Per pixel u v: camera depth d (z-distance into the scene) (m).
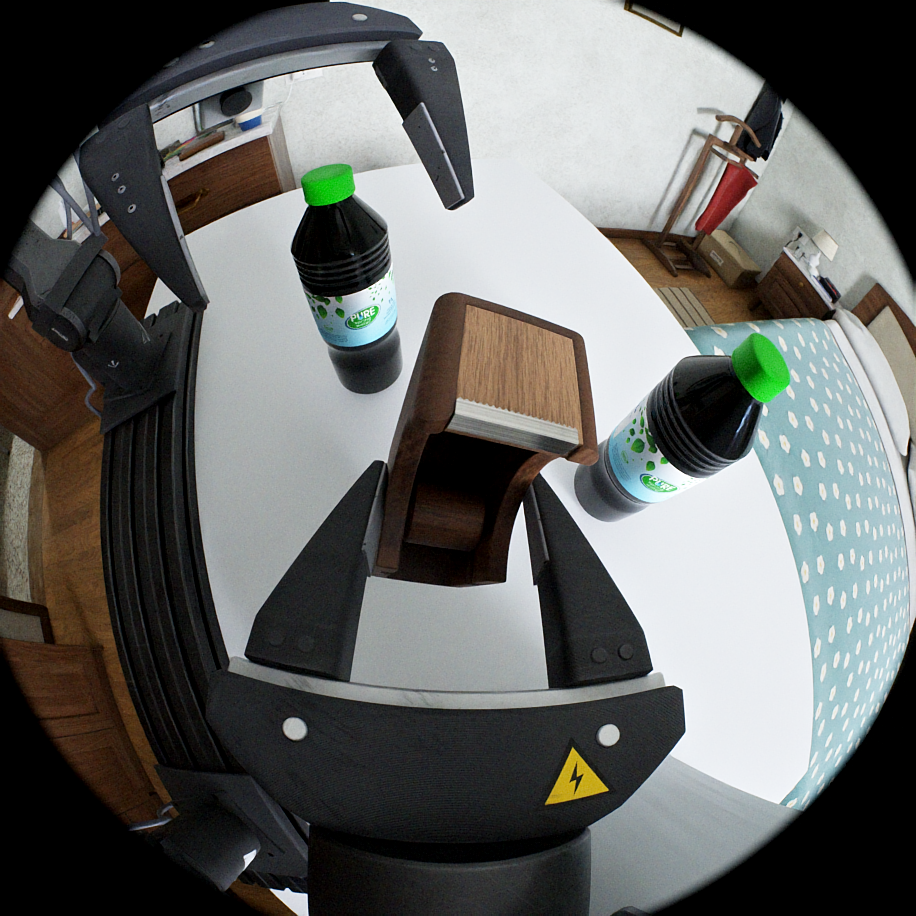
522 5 0.323
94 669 0.594
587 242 0.430
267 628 0.073
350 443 0.298
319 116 0.666
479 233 0.417
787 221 1.074
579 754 0.053
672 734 0.054
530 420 0.078
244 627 0.236
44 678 0.309
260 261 0.387
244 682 0.059
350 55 0.055
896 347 0.594
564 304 0.373
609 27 0.367
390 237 0.406
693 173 1.014
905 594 0.362
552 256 0.407
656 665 0.240
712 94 0.571
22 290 0.080
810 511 0.467
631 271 0.414
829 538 0.446
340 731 0.055
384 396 0.316
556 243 0.421
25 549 0.747
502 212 0.444
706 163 1.049
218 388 0.312
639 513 0.289
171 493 0.231
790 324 0.669
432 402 0.075
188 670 0.185
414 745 0.055
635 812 0.102
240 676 0.061
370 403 0.313
